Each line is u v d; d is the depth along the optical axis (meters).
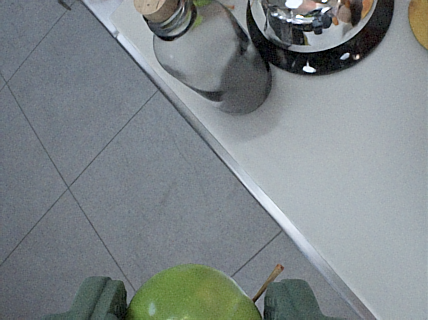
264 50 0.241
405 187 0.203
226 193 1.234
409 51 0.214
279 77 0.241
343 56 0.220
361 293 0.202
